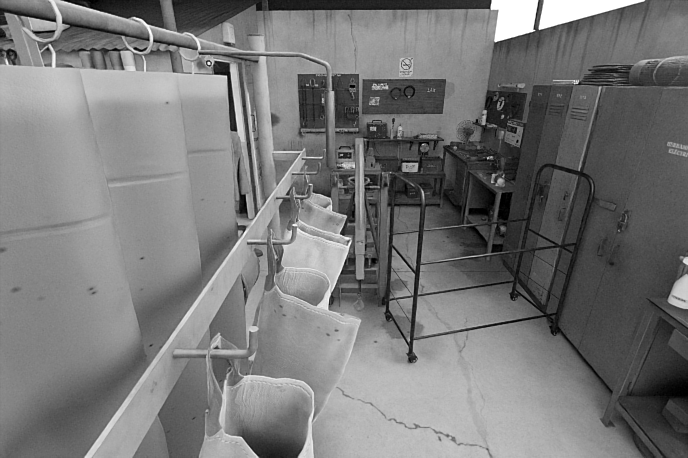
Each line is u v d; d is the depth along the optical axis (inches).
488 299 124.62
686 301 63.27
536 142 118.71
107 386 13.70
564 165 103.05
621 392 81.30
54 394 12.64
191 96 21.02
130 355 14.11
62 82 9.98
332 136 24.25
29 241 10.73
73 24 14.03
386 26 194.75
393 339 105.53
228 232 25.80
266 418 15.63
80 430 13.66
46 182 10.46
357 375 92.68
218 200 24.36
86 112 11.00
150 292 18.47
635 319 77.33
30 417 12.40
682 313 62.70
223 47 29.74
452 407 83.51
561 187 104.51
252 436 16.05
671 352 74.70
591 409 82.86
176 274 18.96
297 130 217.47
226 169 24.16
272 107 212.33
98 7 166.88
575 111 97.67
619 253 81.98
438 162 207.24
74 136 10.58
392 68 203.04
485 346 102.61
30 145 9.97
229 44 144.20
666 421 71.00
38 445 12.92
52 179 10.51
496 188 142.50
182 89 20.64
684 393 79.25
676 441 67.07
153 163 16.47
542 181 114.93
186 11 154.54
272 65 203.24
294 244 29.17
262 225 24.33
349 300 124.36
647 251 74.22
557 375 92.44
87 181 11.19
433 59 200.92
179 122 16.86
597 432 77.45
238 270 19.19
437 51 199.29
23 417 12.24
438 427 78.70
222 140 23.08
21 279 10.94
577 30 124.61
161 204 17.34
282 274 23.06
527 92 160.04
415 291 87.11
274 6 252.42
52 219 10.83
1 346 11.17
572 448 74.10
